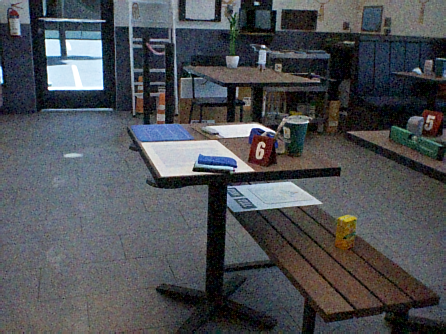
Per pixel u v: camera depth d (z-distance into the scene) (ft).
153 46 19.624
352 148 16.068
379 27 21.522
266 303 7.033
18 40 19.240
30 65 19.625
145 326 6.415
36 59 19.863
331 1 22.540
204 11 21.020
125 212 10.153
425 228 9.851
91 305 6.841
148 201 10.807
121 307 6.818
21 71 19.594
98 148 15.028
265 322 6.417
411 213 10.621
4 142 15.362
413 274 7.999
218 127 7.030
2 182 11.711
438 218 10.392
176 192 11.428
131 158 14.075
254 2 21.516
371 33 22.112
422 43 17.237
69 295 7.068
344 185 12.329
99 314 6.640
